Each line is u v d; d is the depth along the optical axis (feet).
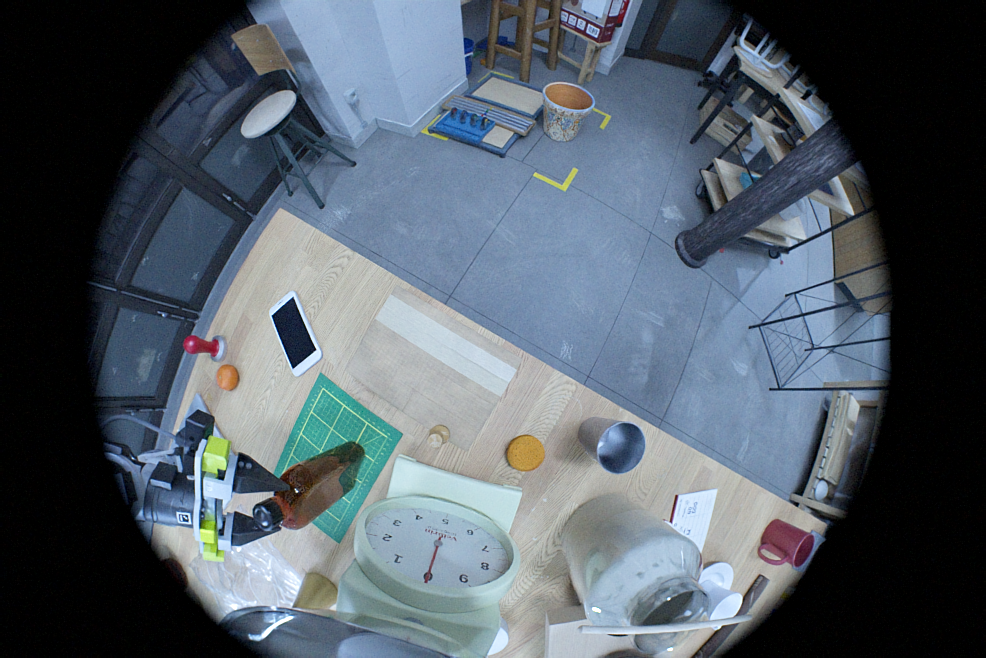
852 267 3.684
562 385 1.375
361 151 4.747
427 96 4.293
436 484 1.213
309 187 4.051
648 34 4.681
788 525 1.017
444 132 4.580
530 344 4.042
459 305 4.148
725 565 1.054
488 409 1.343
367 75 3.467
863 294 3.615
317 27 2.270
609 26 3.479
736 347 4.000
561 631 0.841
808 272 4.305
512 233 4.355
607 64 4.989
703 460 1.278
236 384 1.336
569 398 1.363
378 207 4.475
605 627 0.513
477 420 1.334
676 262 4.282
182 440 0.606
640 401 3.873
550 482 1.285
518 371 1.389
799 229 3.425
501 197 4.481
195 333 3.930
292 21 1.925
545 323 4.095
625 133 4.837
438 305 1.450
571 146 4.720
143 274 2.523
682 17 3.933
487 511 1.187
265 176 4.068
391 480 1.216
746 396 3.831
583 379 3.946
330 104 3.607
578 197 4.490
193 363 3.970
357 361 1.385
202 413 0.675
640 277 4.226
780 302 4.158
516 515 1.253
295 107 3.639
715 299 4.162
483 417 1.336
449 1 2.836
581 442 1.265
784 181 1.925
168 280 3.044
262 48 2.062
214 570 1.080
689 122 5.030
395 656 0.390
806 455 3.519
